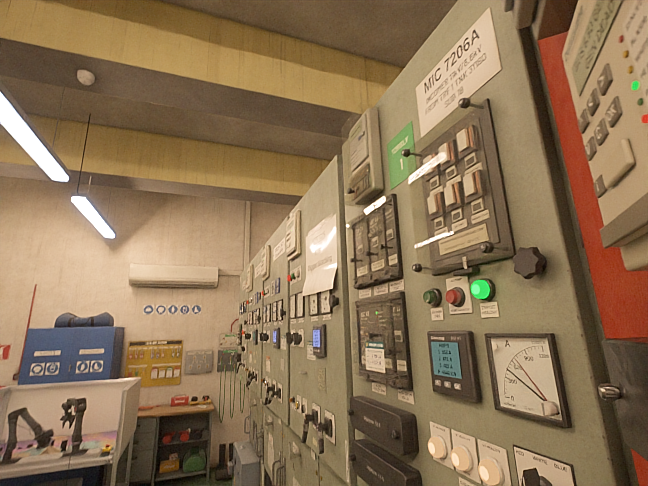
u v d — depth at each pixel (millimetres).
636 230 187
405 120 702
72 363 4210
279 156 4664
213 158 4330
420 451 589
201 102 2699
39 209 4989
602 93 206
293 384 1338
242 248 5883
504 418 437
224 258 5735
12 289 4648
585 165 322
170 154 4153
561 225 387
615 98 191
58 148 3742
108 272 5094
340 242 984
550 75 390
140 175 3970
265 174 4524
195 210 5766
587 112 236
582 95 240
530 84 435
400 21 2725
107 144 3929
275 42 2773
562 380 370
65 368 4174
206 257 5637
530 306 414
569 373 366
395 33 2835
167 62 2404
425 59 650
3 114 2149
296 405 1240
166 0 2501
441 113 593
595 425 339
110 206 5327
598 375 348
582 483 347
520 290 428
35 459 3056
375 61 3111
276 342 1591
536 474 379
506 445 432
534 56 453
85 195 3585
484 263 481
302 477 1544
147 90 2550
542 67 444
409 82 697
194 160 4238
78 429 3237
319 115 2904
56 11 2224
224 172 4334
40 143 2534
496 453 443
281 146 4521
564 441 366
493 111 487
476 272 491
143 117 3838
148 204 5529
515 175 445
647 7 153
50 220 5002
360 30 2797
